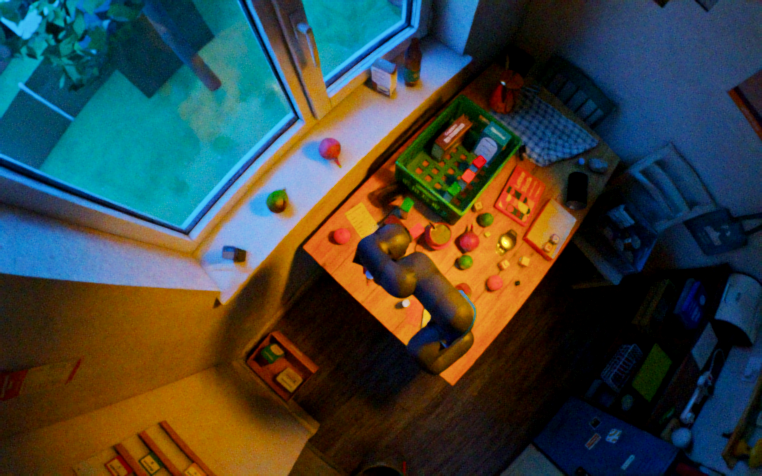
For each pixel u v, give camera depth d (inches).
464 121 44.52
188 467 29.92
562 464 51.45
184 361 40.90
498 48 52.02
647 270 72.66
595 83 47.71
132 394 31.79
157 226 28.91
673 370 54.02
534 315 73.83
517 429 69.21
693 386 41.33
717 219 41.85
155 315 26.38
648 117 43.48
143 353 28.55
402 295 25.76
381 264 25.89
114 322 20.96
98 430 23.46
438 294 24.83
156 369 33.99
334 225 47.19
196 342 40.25
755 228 34.74
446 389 71.01
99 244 19.93
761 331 37.01
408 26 38.03
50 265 13.19
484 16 35.92
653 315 67.21
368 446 68.57
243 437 45.30
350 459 67.93
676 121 38.95
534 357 72.18
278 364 71.40
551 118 50.60
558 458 53.85
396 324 45.03
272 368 71.22
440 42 42.11
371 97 40.34
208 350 46.99
